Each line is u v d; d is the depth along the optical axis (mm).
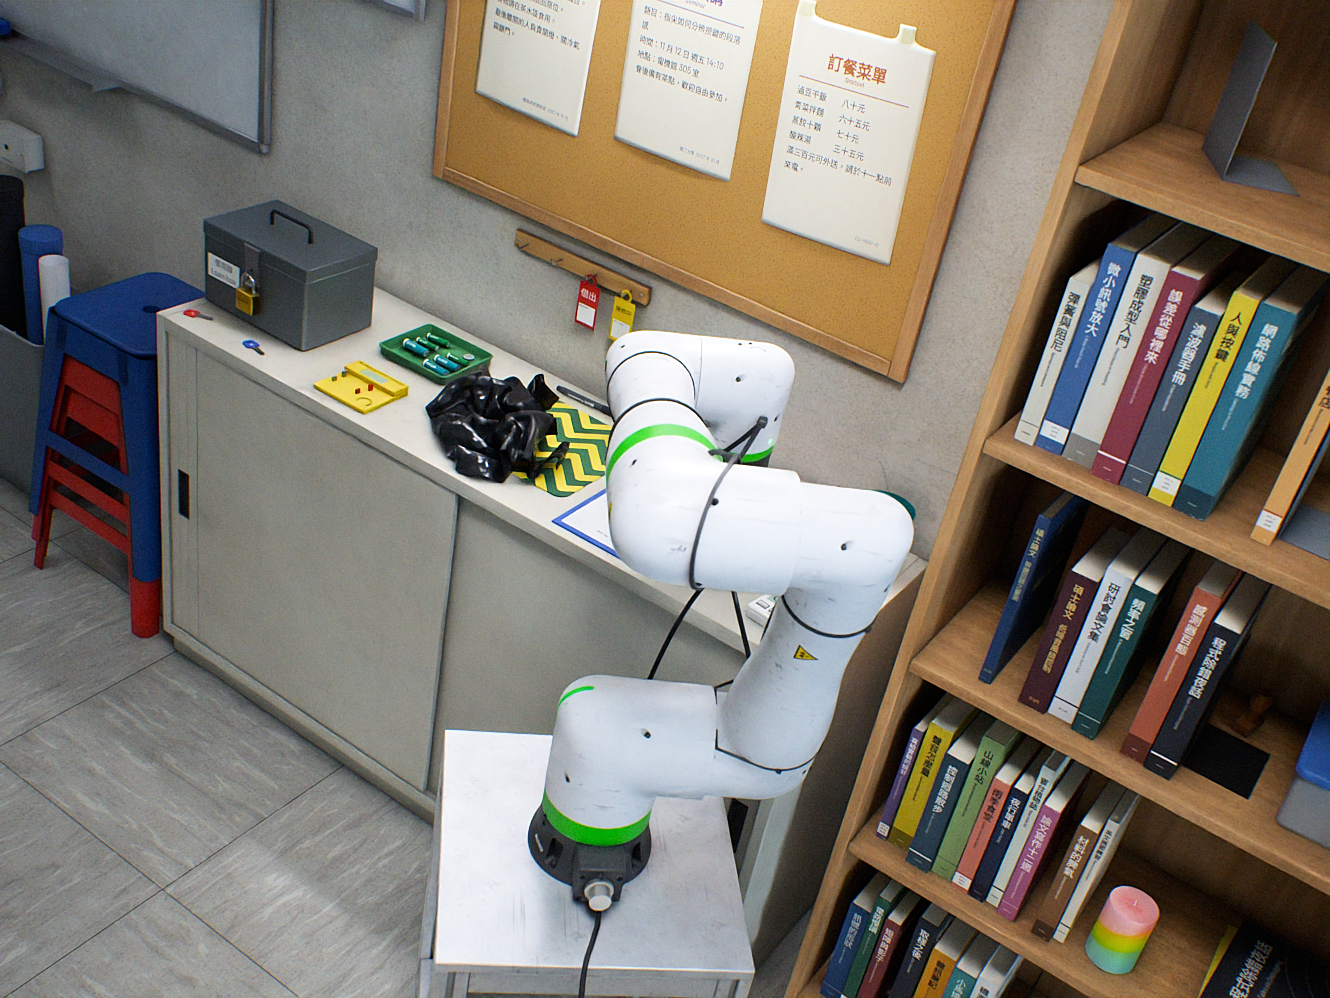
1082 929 1991
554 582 2124
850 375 2115
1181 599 1944
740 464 1430
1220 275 1613
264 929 2288
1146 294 1563
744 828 2090
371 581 2342
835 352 2096
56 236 2900
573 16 2140
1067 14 1751
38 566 2933
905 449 2109
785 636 1501
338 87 2483
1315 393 1746
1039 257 1569
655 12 2059
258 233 2364
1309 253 1416
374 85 2434
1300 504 1689
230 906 2314
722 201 2114
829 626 1449
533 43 2198
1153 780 1754
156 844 2394
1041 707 1824
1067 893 1910
